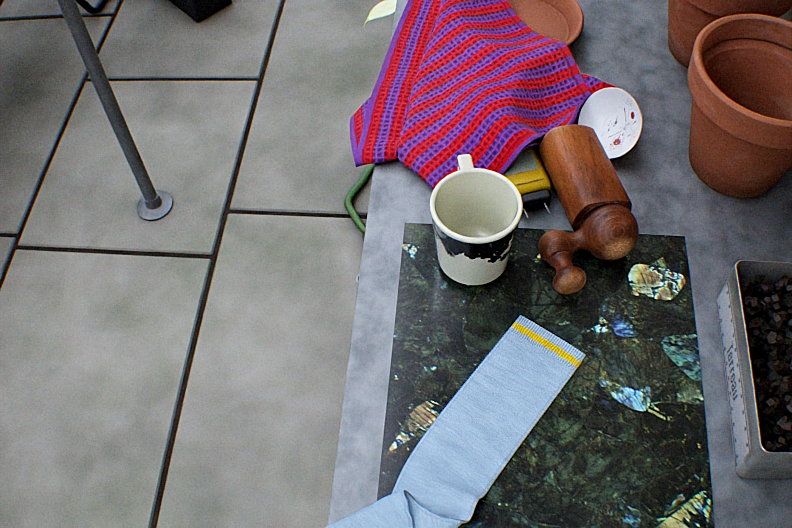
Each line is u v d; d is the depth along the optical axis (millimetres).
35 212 1943
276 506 1517
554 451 666
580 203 749
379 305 754
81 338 1739
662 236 781
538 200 790
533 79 870
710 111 715
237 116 2086
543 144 806
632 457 659
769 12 789
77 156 2040
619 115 836
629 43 939
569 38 925
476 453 666
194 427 1613
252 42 2247
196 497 1531
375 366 719
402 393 702
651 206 804
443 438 675
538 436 674
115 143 2057
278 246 1852
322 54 2204
